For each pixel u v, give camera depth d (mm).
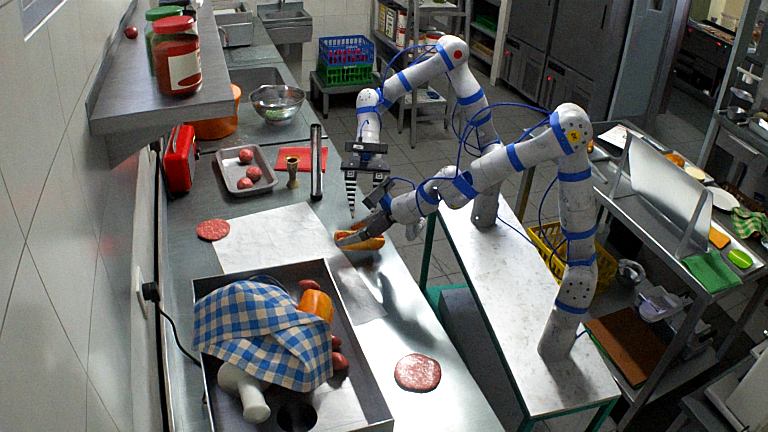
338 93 4766
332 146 2070
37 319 398
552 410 1259
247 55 3009
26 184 425
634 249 2723
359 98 1602
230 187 1706
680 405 1593
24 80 436
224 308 692
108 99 801
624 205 1827
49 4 544
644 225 1722
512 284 1682
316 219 1650
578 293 1249
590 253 1265
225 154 1926
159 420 890
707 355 2026
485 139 1822
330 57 4185
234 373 645
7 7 385
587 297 1248
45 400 367
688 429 1788
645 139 2351
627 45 3723
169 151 1661
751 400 1365
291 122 2239
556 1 4177
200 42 1075
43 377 378
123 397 660
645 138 2363
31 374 352
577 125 1050
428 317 1319
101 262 710
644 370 1938
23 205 410
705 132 4865
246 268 1433
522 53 4782
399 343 1240
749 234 1664
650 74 3978
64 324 476
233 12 3151
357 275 1440
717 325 2493
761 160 2569
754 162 2623
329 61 4245
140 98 805
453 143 4142
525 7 4586
